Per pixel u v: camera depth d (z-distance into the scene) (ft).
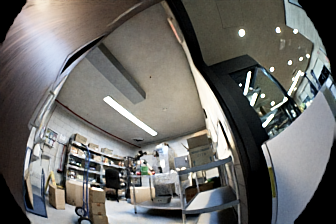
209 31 4.450
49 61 0.451
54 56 0.490
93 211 1.985
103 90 6.796
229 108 2.363
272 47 4.136
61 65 0.886
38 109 0.766
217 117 3.441
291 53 3.451
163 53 5.215
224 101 2.499
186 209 1.747
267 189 0.891
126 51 4.838
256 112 2.065
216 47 5.296
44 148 4.299
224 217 1.655
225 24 3.883
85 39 1.001
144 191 7.181
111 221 2.368
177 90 7.615
